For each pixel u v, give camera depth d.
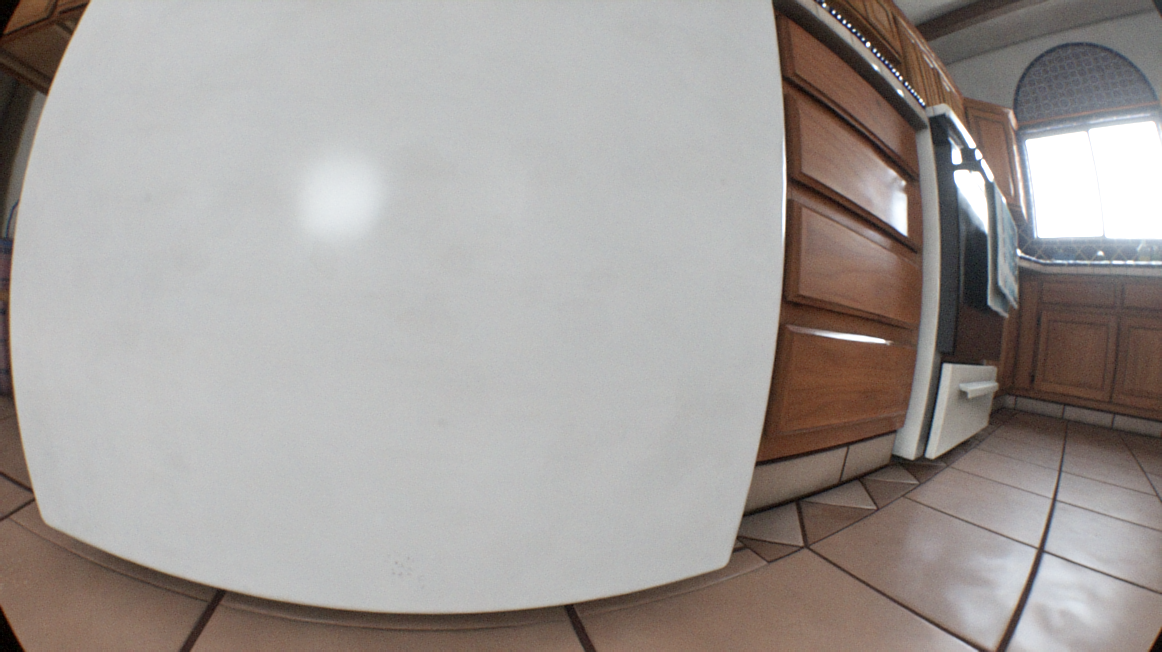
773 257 0.302
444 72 0.199
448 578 0.221
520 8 0.211
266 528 0.174
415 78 0.193
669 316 0.267
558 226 0.234
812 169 0.464
